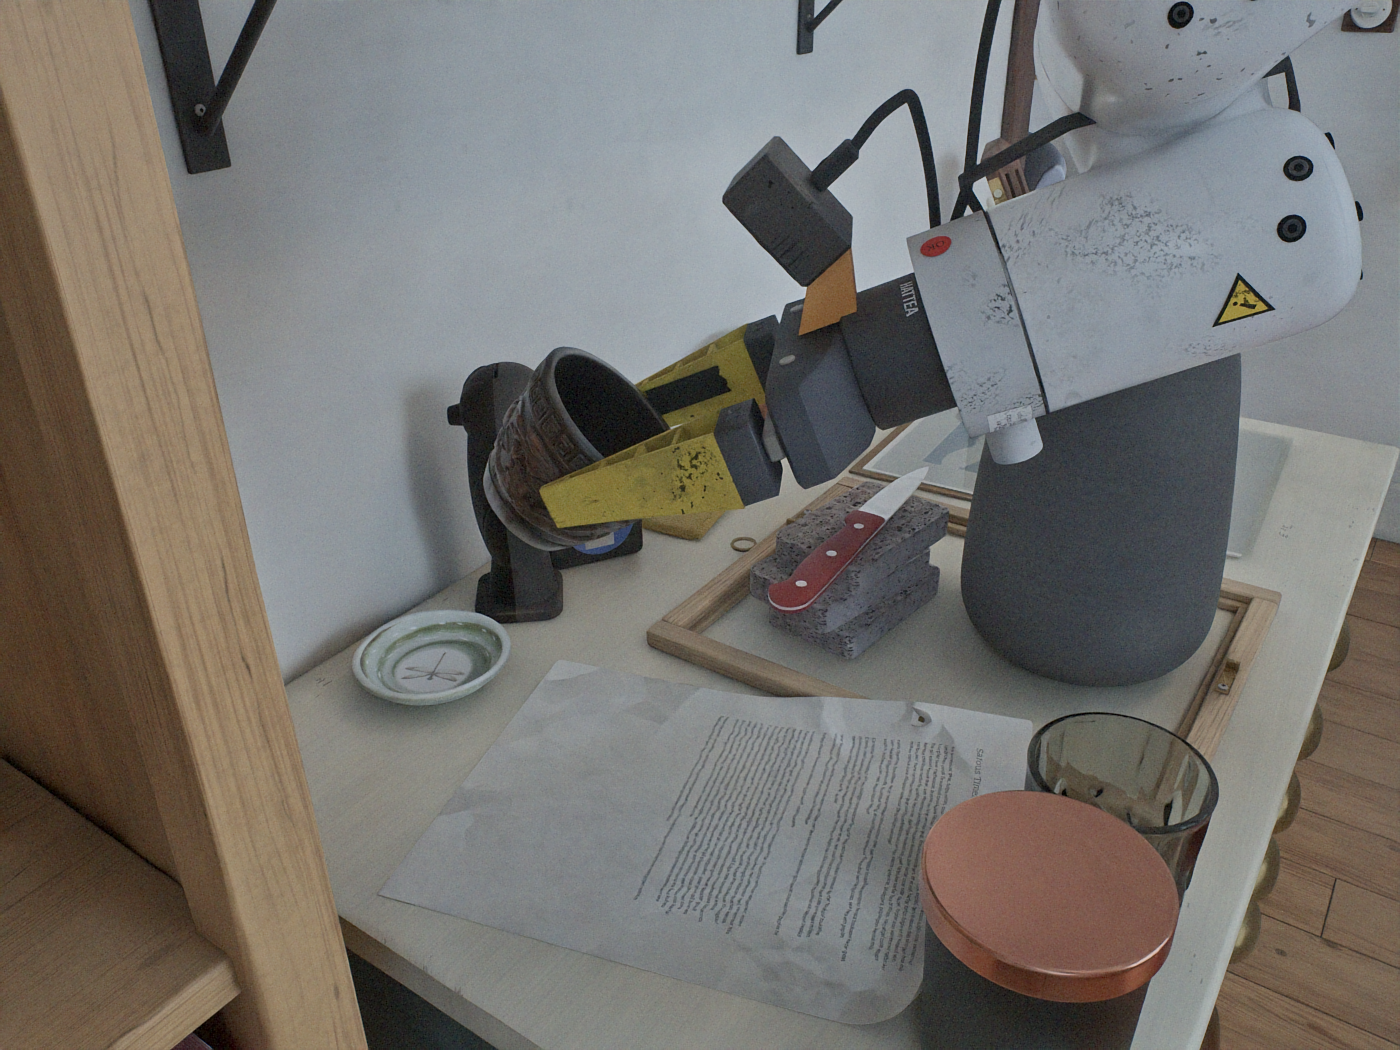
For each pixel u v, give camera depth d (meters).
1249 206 0.344
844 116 1.132
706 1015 0.494
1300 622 0.758
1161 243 0.352
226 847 0.349
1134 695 0.690
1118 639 0.646
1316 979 1.556
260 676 0.343
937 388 0.392
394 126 0.680
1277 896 1.687
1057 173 2.117
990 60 1.399
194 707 0.326
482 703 0.693
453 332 0.764
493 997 0.504
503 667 0.726
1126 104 0.333
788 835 0.589
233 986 0.383
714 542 0.867
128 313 0.280
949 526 0.871
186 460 0.303
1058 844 0.427
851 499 0.795
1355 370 2.536
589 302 0.875
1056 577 0.642
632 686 0.705
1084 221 0.361
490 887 0.560
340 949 0.405
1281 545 0.849
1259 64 0.307
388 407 0.734
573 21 0.782
